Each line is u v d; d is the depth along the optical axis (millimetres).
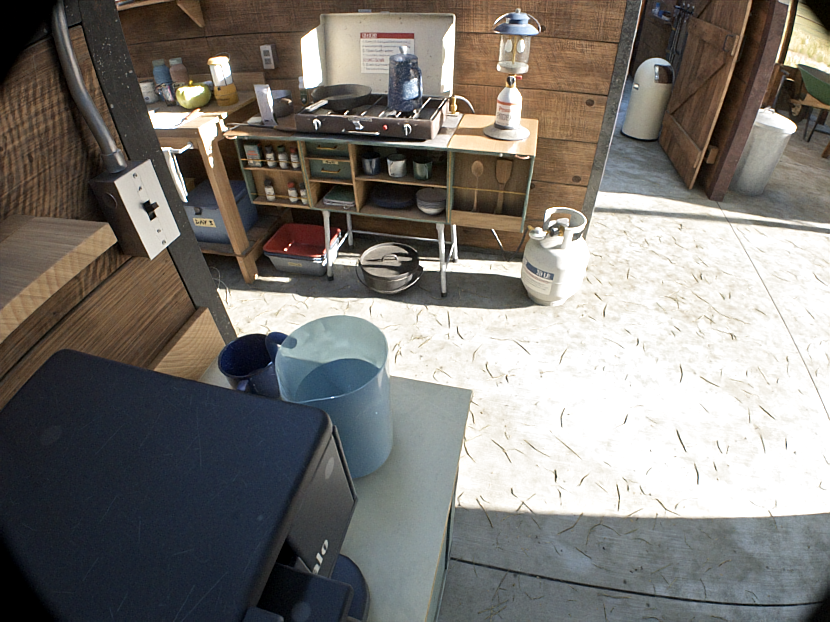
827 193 3273
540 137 2005
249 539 190
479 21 1727
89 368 267
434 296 2232
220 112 1856
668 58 4154
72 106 407
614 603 1172
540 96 1880
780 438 1560
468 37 1781
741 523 1324
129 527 191
